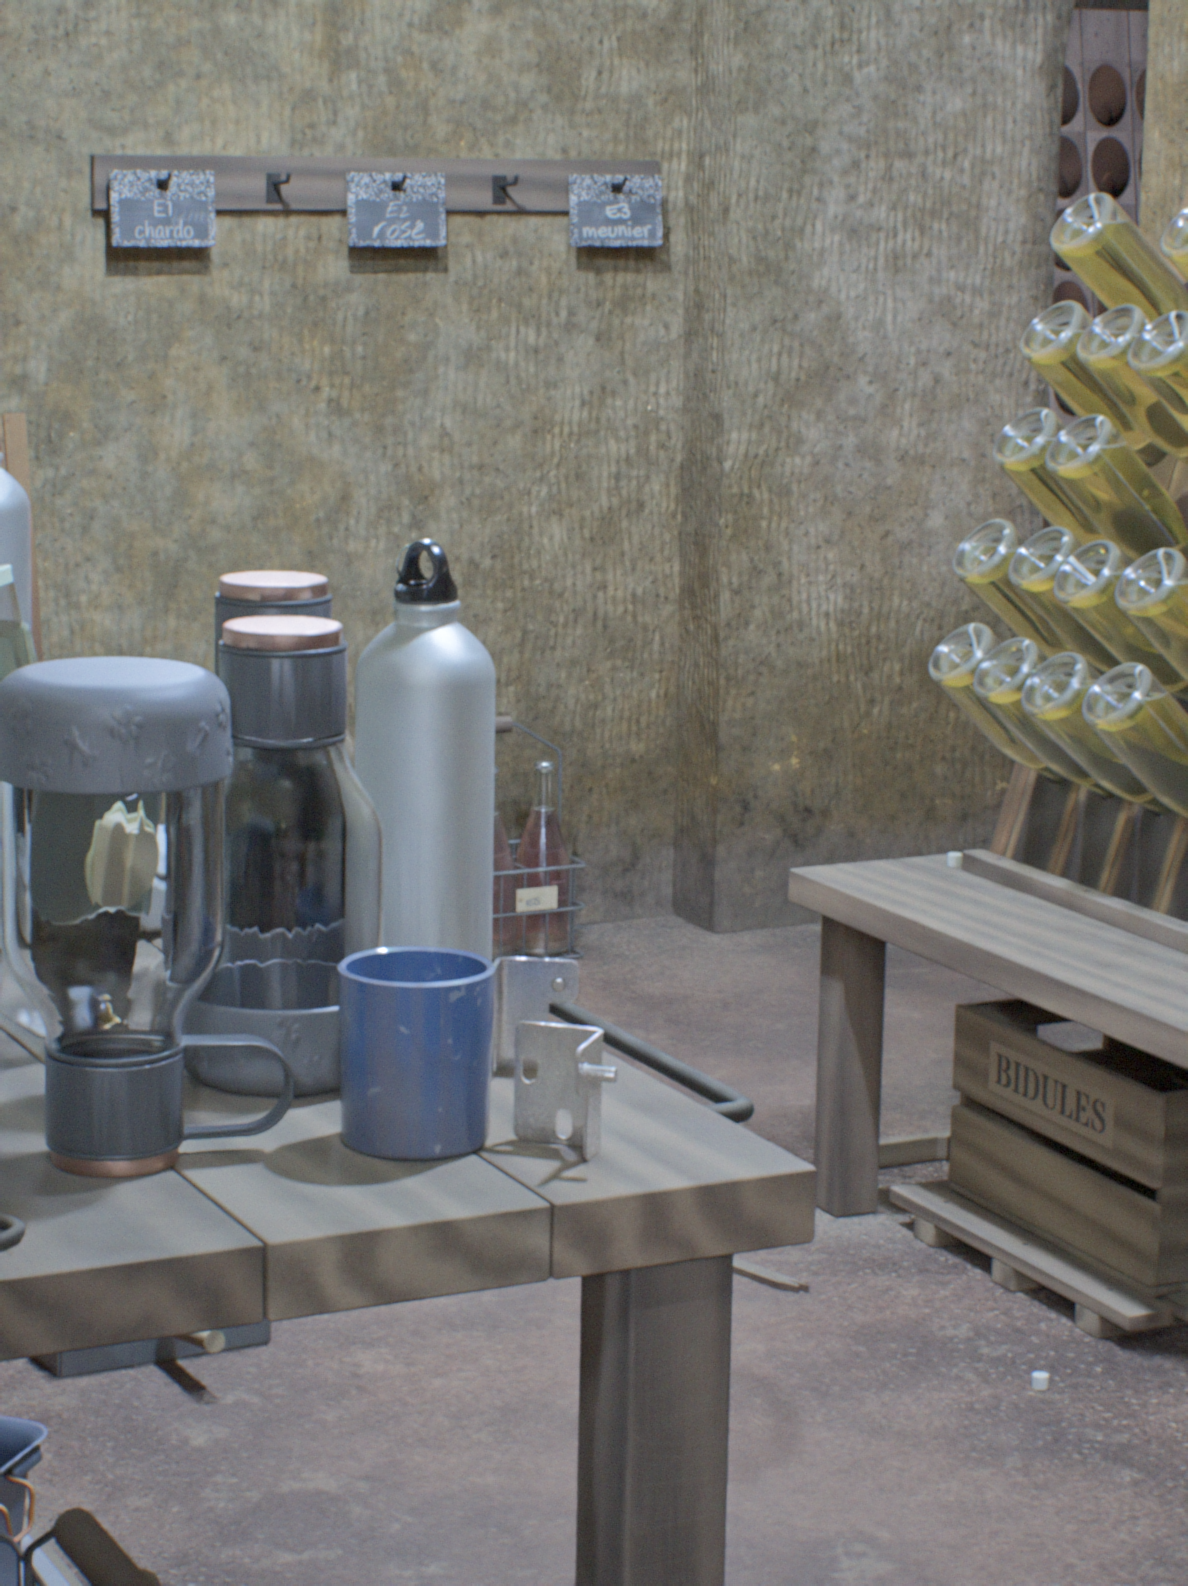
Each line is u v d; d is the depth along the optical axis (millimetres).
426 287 5401
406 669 1948
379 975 1790
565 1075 1770
